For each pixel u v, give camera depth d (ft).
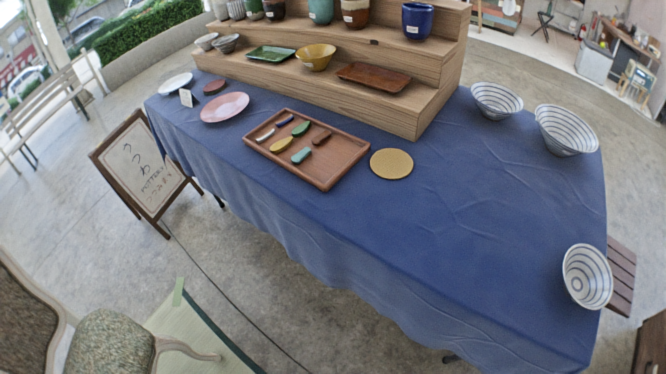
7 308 0.878
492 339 1.155
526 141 1.850
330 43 2.168
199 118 2.368
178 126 2.322
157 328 3.060
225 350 2.929
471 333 1.254
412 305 1.432
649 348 1.635
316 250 1.737
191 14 11.677
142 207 3.670
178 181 4.287
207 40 2.796
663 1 4.090
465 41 2.028
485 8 10.147
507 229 1.367
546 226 1.344
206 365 2.768
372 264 1.430
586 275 1.049
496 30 10.610
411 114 1.716
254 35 2.660
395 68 1.968
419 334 1.576
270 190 1.689
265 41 2.628
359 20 1.966
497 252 1.284
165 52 11.392
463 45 2.017
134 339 1.663
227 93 2.642
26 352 0.918
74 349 1.382
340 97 2.043
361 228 1.461
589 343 0.845
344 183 1.683
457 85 2.370
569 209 1.398
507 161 1.718
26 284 1.167
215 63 2.864
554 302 1.043
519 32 10.910
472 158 1.755
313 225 1.558
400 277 1.317
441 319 1.296
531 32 11.169
